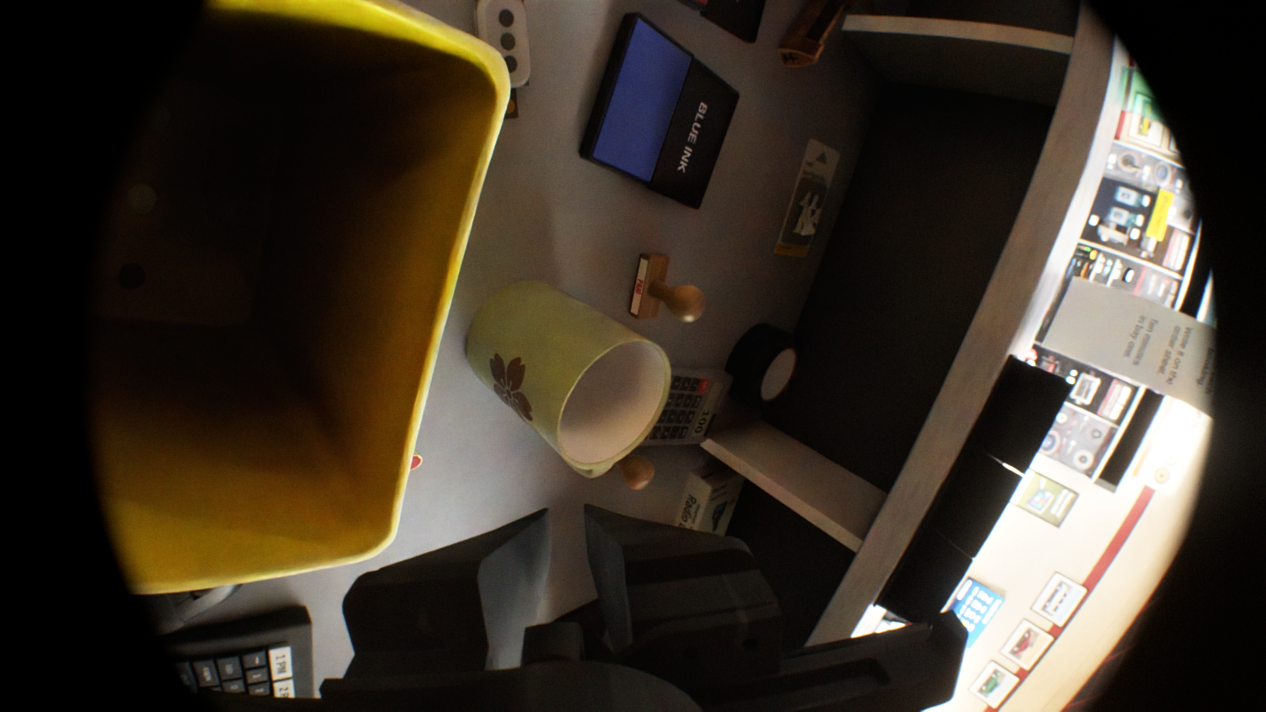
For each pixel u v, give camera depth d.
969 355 0.435
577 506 0.545
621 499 0.601
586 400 0.395
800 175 0.574
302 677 0.349
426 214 0.171
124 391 0.181
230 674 0.301
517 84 0.298
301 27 0.139
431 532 0.415
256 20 0.134
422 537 0.411
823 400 0.728
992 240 0.576
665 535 0.112
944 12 0.574
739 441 0.688
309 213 0.220
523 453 0.453
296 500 0.188
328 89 0.202
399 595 0.094
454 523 0.430
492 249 0.348
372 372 0.193
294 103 0.220
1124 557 5.081
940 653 0.098
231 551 0.155
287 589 0.338
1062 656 5.512
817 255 0.689
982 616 6.204
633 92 0.357
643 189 0.421
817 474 0.656
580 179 0.374
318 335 0.219
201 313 0.237
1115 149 4.815
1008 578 6.052
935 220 0.614
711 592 0.098
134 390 0.185
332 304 0.210
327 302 0.213
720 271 0.546
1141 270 4.750
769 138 0.509
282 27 0.139
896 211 0.643
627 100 0.356
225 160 0.219
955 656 0.095
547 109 0.331
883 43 0.513
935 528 0.505
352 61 0.168
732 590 0.098
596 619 0.672
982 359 0.428
